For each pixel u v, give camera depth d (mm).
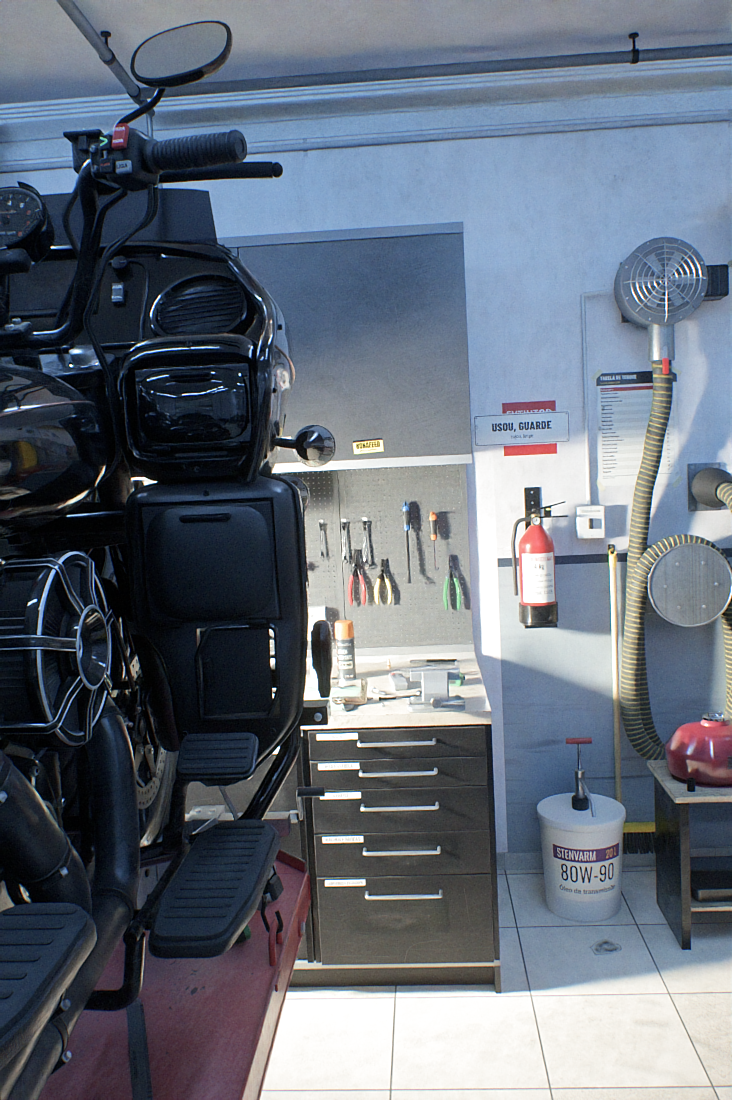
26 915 684
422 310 2978
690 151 3261
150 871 1729
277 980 1452
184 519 1209
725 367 3323
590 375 3354
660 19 2894
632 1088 2270
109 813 1203
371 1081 2347
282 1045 2514
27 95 3228
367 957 2703
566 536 3413
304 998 2737
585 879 3080
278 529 1225
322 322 3000
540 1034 2506
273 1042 1397
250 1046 1300
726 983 2702
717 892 2915
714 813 3476
